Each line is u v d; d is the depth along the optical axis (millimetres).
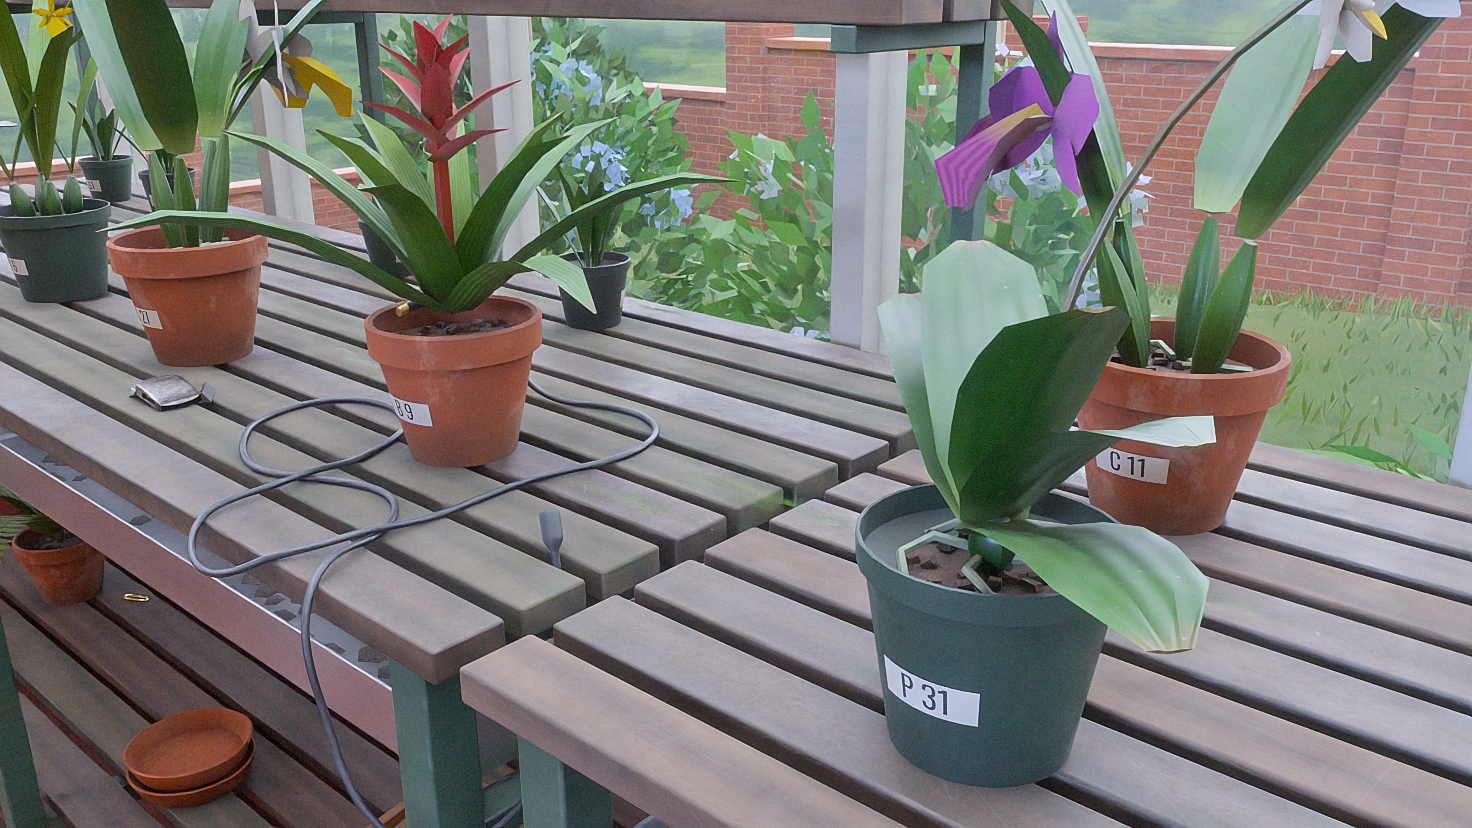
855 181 1209
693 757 580
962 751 551
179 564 1018
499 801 799
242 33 1186
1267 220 733
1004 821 535
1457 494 867
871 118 1186
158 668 1806
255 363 1178
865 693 637
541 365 1168
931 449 580
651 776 567
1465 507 846
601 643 680
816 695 630
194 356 1163
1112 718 616
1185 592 405
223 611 980
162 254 1106
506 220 946
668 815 564
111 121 2001
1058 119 746
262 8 1415
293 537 811
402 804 1349
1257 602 720
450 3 1186
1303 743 588
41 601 2002
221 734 1592
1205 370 786
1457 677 642
